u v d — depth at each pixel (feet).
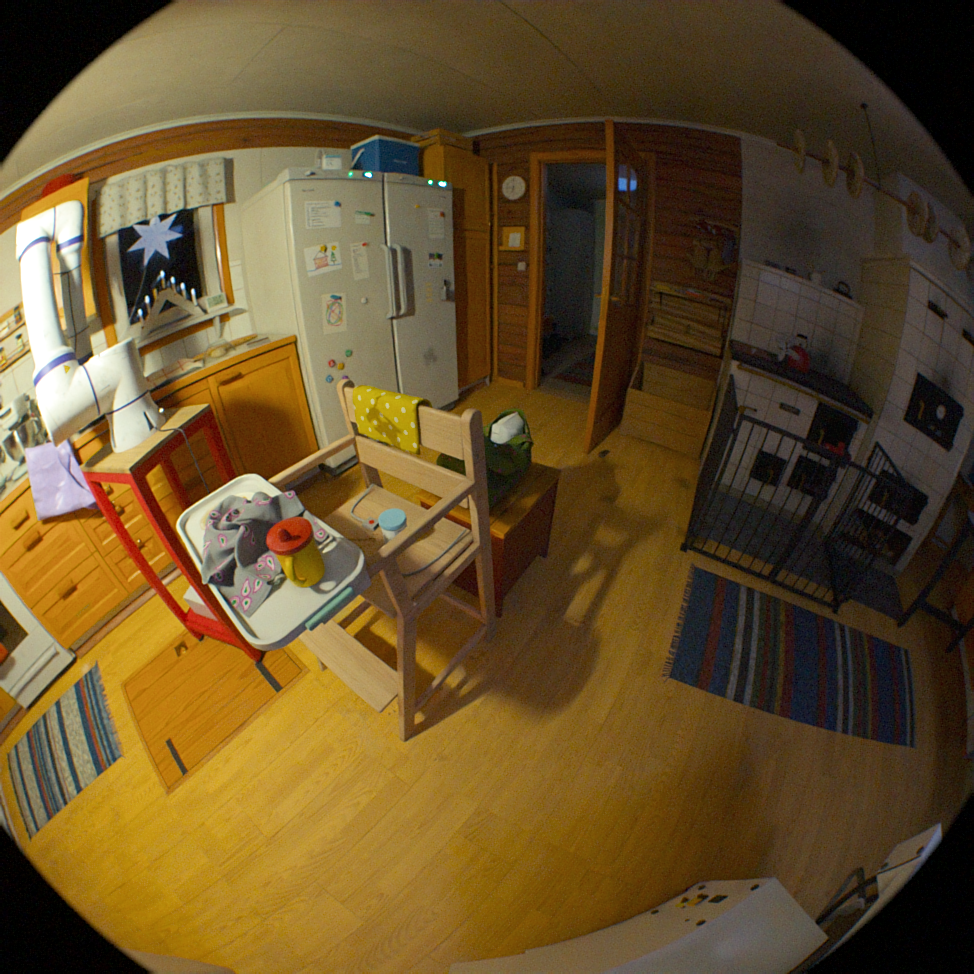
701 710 3.098
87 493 2.709
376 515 3.126
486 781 2.756
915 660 2.299
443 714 3.357
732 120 3.023
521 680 3.675
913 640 2.606
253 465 5.366
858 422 3.857
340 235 4.708
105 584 3.347
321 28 1.324
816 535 5.149
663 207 5.745
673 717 3.102
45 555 2.331
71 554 2.763
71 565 2.766
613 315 6.057
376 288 5.816
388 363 6.814
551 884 1.822
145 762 2.161
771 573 4.245
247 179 4.147
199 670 3.430
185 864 1.319
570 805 2.491
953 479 2.243
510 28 1.883
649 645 3.903
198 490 4.603
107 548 3.331
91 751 1.844
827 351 4.768
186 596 3.438
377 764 2.861
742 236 5.027
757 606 4.108
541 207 7.429
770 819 1.756
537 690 3.565
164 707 2.867
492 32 2.015
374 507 3.216
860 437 3.926
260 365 4.843
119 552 3.529
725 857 1.607
